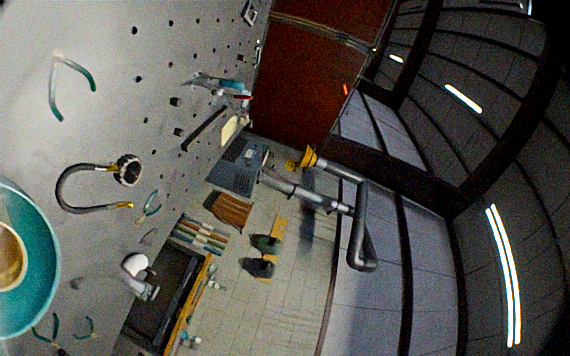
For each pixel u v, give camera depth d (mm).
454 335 1614
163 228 605
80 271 224
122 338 1085
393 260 2701
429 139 5565
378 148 5082
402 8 7135
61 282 165
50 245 100
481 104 2631
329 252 2396
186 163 628
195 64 412
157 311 1446
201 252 2024
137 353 1043
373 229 3003
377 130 5853
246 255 2141
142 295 448
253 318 1676
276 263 2155
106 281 316
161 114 384
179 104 403
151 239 528
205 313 1594
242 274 1979
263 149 2479
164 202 560
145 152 381
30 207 83
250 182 2333
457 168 3829
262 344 1495
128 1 128
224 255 2073
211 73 516
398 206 3591
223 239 2097
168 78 343
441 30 3707
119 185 323
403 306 2144
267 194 2789
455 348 1386
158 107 361
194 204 2397
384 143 5061
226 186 2556
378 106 8300
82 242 232
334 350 1633
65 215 184
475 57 2370
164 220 597
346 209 2544
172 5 213
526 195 1100
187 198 749
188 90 446
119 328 367
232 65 628
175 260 1875
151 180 447
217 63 517
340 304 2078
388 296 2216
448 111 4372
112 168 270
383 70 11474
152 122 364
